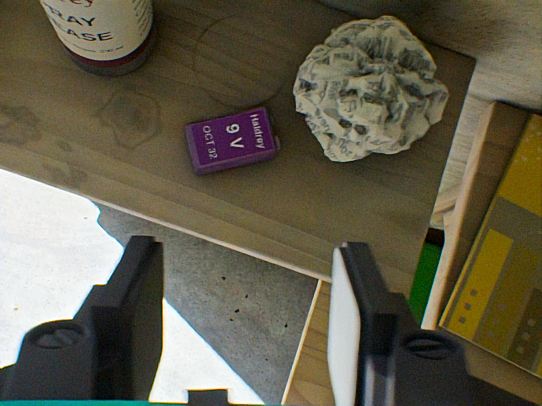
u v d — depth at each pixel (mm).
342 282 140
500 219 407
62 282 1240
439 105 324
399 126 310
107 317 117
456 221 419
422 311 791
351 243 150
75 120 359
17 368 101
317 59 311
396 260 362
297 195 363
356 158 332
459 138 512
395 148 323
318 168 367
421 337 116
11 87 358
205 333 1249
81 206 1265
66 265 1245
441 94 320
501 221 407
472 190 415
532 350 396
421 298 793
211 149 345
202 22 374
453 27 363
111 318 117
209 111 366
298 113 371
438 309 402
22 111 357
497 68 390
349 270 138
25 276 1236
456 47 382
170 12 373
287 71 374
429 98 319
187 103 366
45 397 94
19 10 365
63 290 1238
